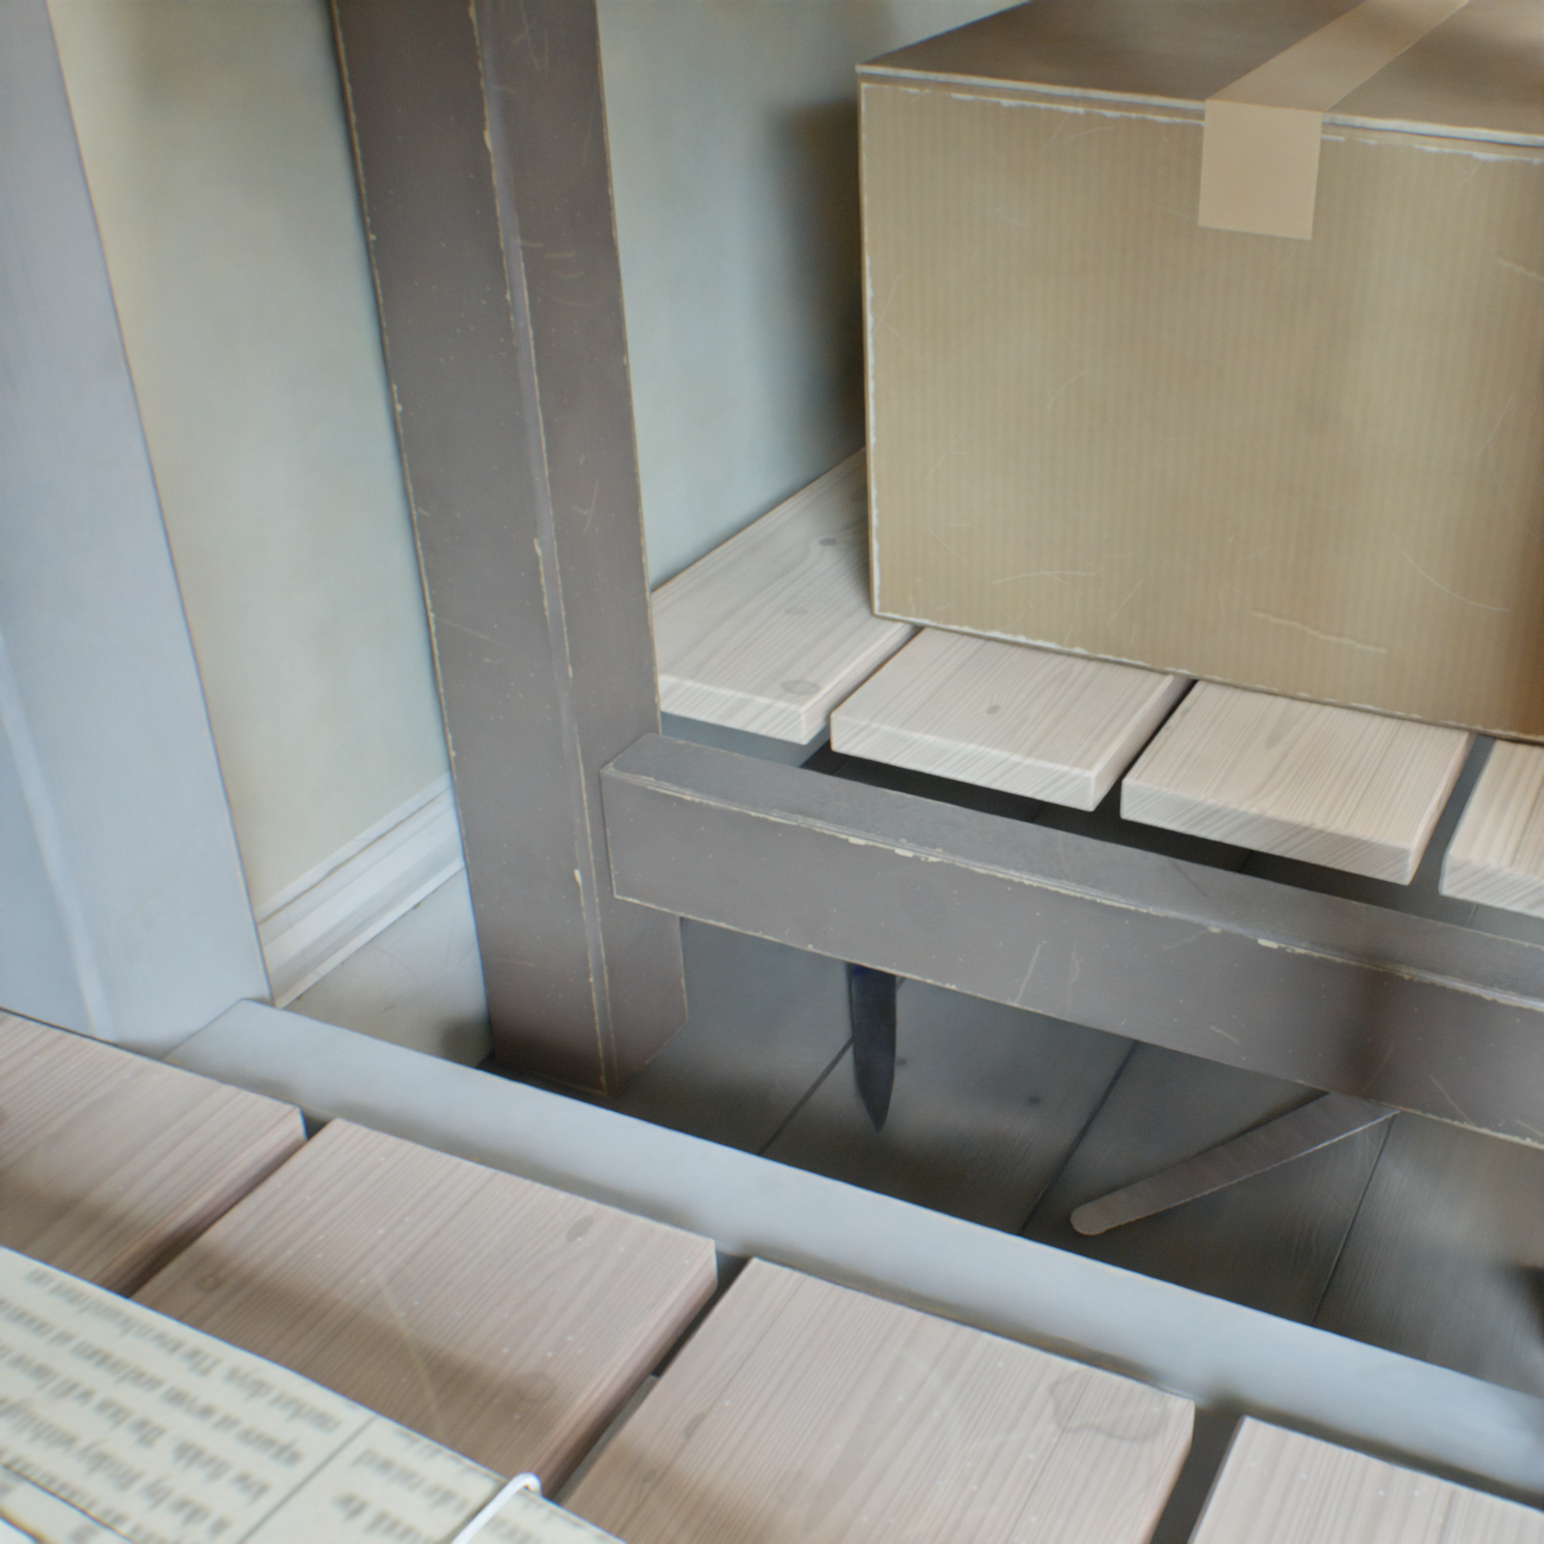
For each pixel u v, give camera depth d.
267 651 0.767
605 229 0.764
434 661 0.829
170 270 0.681
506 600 0.796
